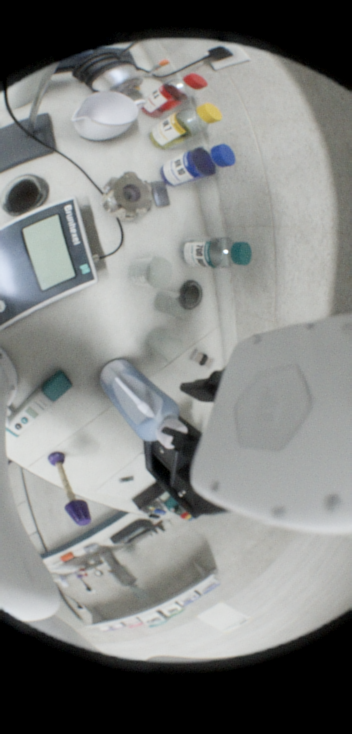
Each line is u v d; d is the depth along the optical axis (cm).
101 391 35.1
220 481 7.3
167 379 46.2
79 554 51.5
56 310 24.8
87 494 41.7
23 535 5.1
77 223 17.1
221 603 38.1
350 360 5.2
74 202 15.7
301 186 18.1
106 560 58.7
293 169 16.8
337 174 12.1
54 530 53.3
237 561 64.5
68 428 32.4
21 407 23.8
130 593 49.6
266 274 34.3
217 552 73.3
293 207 21.7
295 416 6.2
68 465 34.7
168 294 33.5
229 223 33.2
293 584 34.6
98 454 39.8
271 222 26.6
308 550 52.7
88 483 40.6
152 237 30.4
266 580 45.7
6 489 7.7
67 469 34.8
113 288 29.7
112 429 40.1
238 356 11.4
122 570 53.6
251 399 8.8
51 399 26.8
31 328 22.9
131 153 20.3
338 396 5.0
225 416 9.5
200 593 45.3
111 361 34.4
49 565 39.3
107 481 45.0
